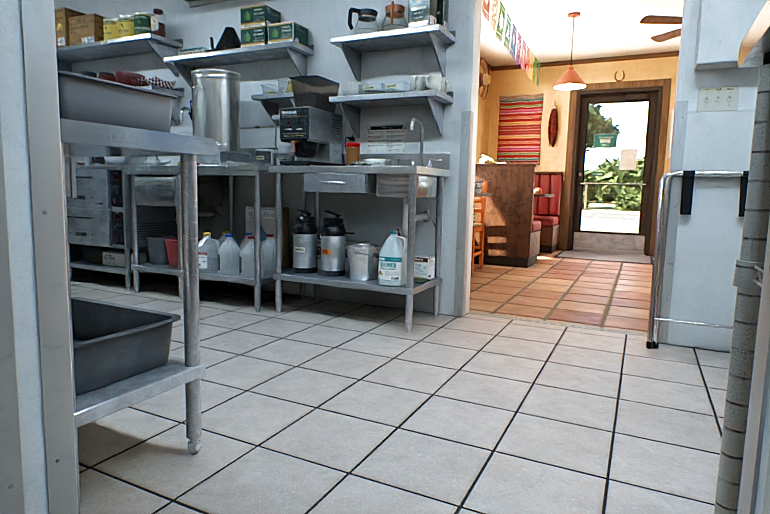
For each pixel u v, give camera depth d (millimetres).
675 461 1492
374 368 2212
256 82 3671
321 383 2027
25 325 895
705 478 1406
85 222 3734
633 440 1614
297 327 2833
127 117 1191
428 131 3135
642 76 6460
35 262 900
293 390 1951
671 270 2626
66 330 956
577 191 7013
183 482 1330
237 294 3671
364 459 1466
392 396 1915
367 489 1317
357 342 2582
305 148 3101
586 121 6883
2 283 854
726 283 2529
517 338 2722
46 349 926
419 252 3235
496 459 1480
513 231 5302
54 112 909
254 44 3393
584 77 6754
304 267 3148
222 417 1709
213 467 1404
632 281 4612
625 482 1379
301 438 1578
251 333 2698
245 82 3714
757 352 478
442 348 2514
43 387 926
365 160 3175
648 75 6430
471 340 2662
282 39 3293
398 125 3218
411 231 2713
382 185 2791
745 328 937
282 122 3092
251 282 3138
